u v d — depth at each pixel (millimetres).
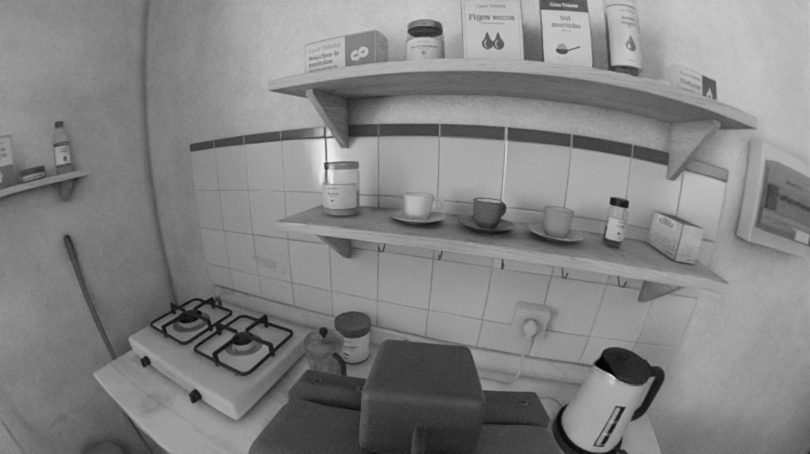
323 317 948
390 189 735
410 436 68
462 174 649
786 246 231
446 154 649
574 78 325
